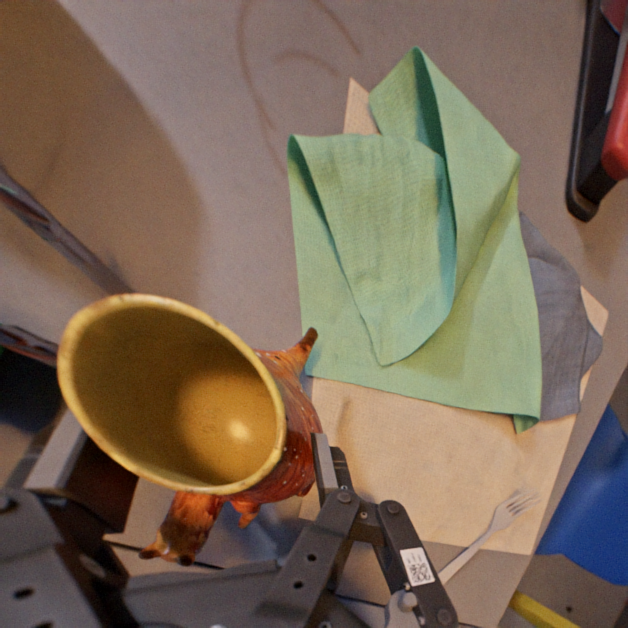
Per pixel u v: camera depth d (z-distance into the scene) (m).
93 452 0.068
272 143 0.122
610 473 0.643
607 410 0.612
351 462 0.181
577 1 0.154
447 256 0.154
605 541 0.594
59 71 0.093
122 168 0.107
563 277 0.182
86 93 0.097
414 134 0.140
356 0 0.118
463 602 0.267
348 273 0.144
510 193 0.157
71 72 0.094
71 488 0.060
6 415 0.114
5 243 0.100
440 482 0.215
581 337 0.214
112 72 0.098
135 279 0.118
